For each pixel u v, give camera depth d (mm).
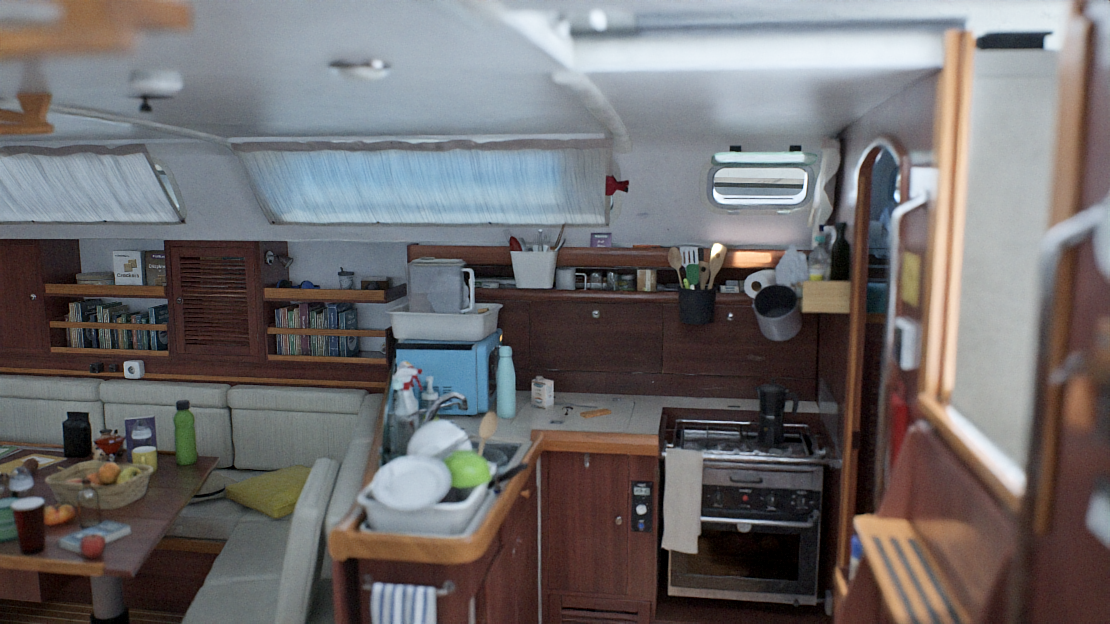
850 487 2760
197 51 1547
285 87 2127
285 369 4001
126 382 4066
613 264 3559
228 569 3033
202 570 3523
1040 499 1079
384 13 1180
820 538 3286
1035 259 1982
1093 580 1033
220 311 4017
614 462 3016
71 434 3356
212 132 3230
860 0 1092
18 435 4180
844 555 2786
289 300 3951
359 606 2337
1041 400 1056
